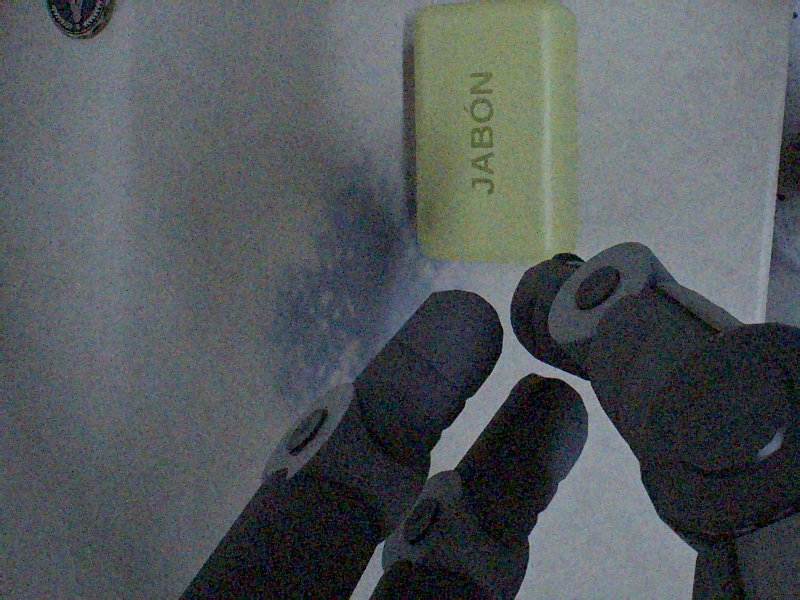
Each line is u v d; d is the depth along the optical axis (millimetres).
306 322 261
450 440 243
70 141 299
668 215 213
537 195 194
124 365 295
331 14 250
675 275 213
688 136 209
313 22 253
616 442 223
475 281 237
